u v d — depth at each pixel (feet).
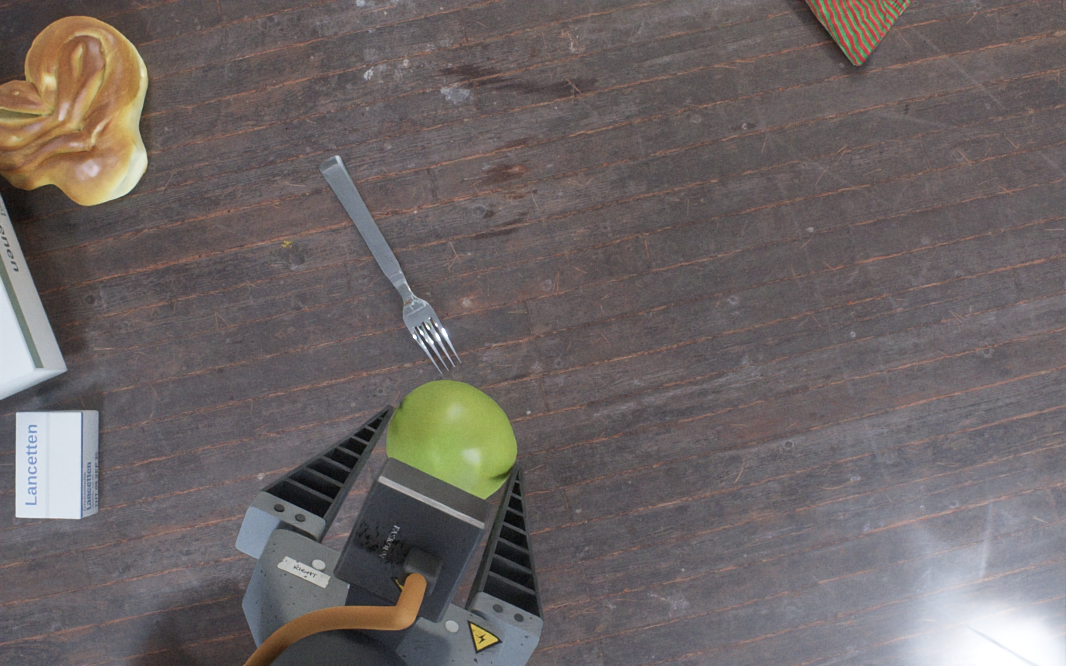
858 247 2.688
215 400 2.668
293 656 1.149
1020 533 2.662
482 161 2.693
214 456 2.662
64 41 2.542
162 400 2.667
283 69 2.700
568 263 2.684
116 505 2.657
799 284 2.684
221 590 2.650
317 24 2.704
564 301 2.680
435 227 2.686
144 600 2.648
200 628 2.646
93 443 2.627
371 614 0.996
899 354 2.678
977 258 2.688
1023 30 2.711
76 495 2.542
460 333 2.676
